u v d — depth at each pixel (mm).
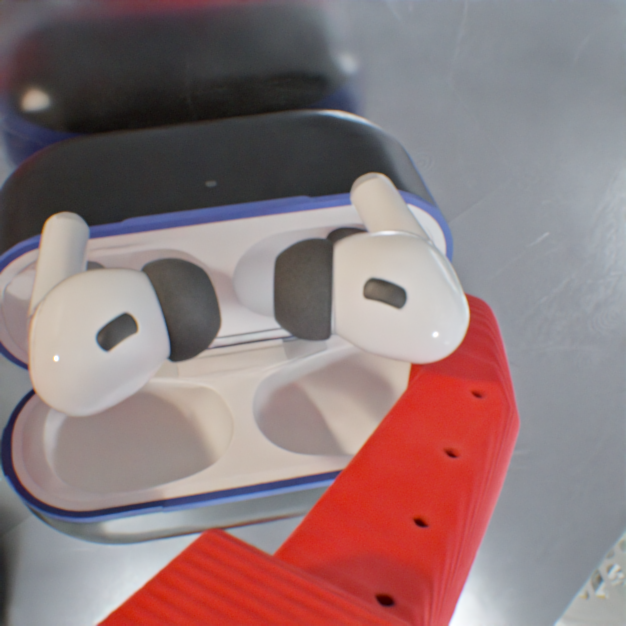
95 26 127
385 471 87
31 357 86
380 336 91
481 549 242
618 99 155
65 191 119
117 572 214
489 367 102
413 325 89
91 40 129
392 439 91
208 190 119
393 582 76
